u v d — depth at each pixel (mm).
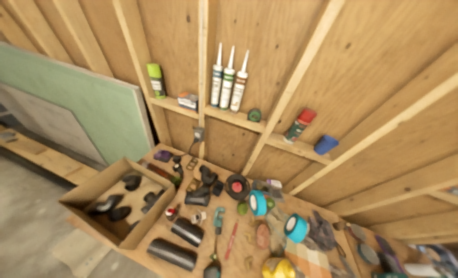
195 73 612
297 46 423
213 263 498
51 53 759
